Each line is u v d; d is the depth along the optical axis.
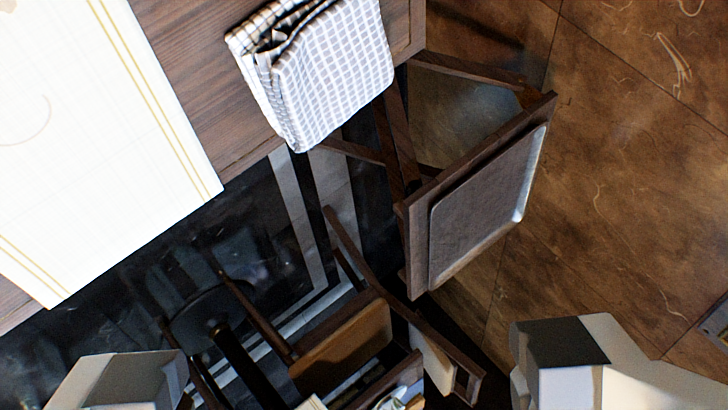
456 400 3.391
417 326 2.482
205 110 0.757
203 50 0.695
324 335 2.478
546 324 0.104
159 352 0.104
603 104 1.561
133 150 0.726
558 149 1.821
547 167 1.920
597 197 1.809
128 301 2.317
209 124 0.777
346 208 2.887
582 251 2.048
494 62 1.816
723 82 1.254
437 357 2.452
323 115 0.788
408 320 2.500
